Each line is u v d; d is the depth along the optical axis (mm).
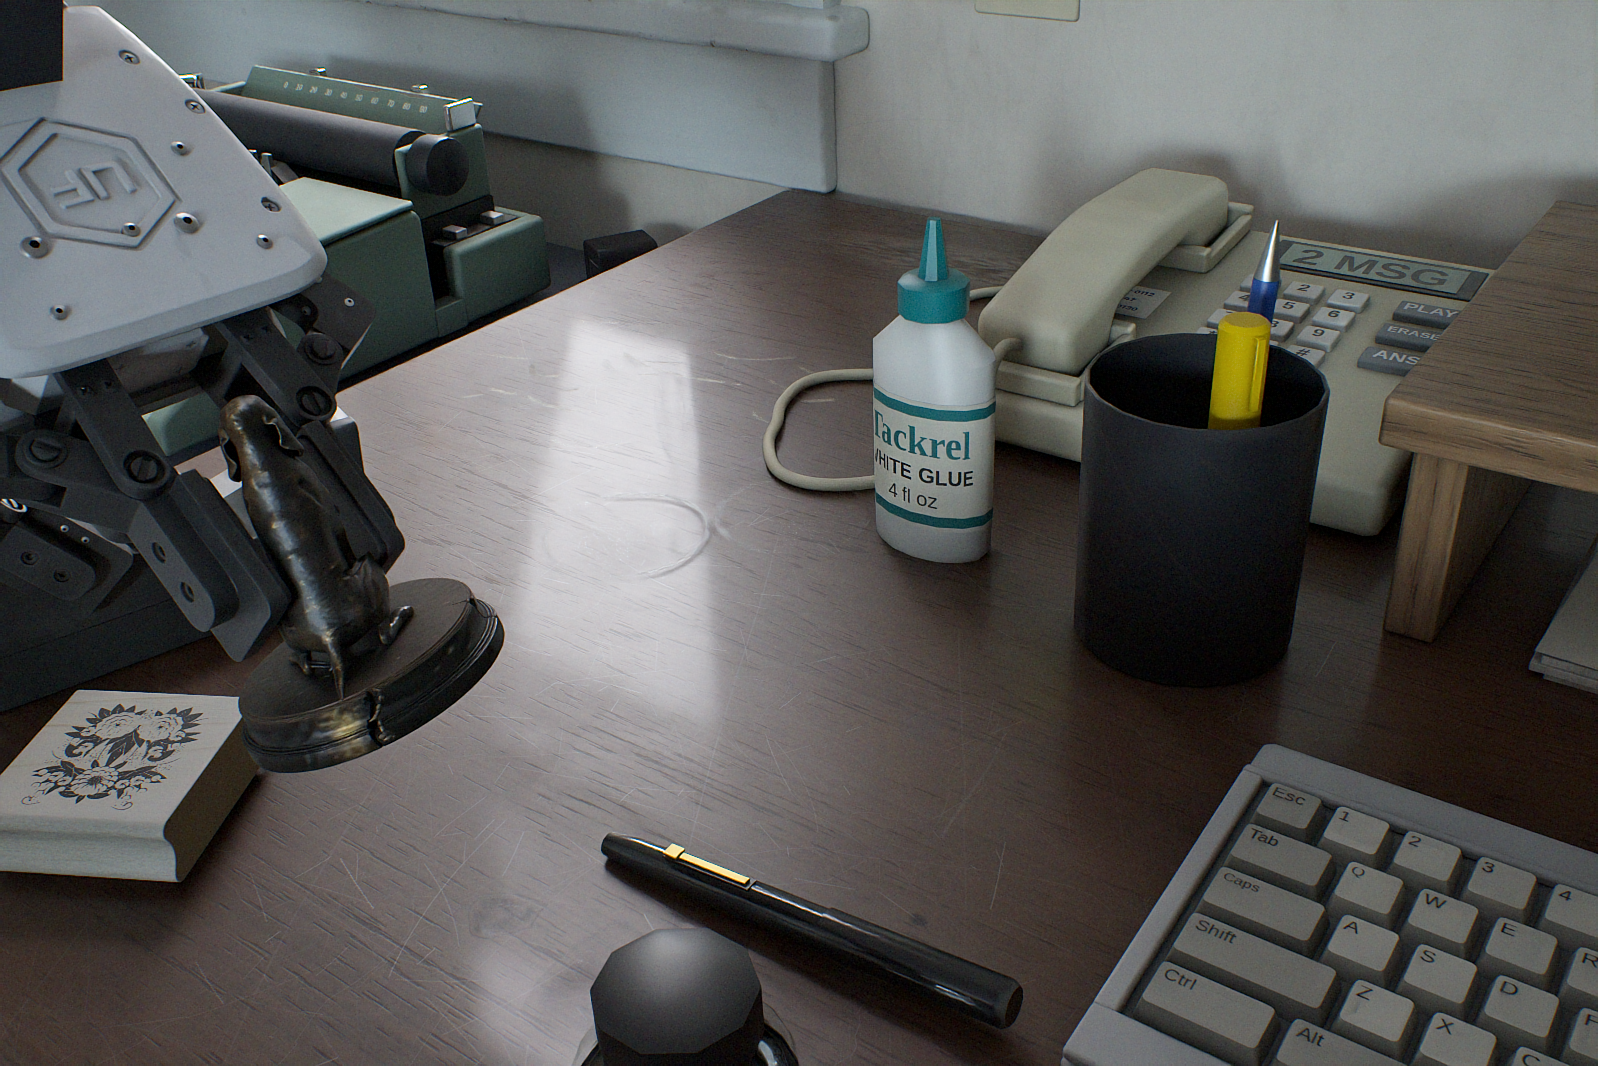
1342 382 654
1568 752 489
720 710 528
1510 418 487
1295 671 533
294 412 390
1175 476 488
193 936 444
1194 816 470
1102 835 464
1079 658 546
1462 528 531
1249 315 482
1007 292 684
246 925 447
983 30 933
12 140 366
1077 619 554
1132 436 491
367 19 1245
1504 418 487
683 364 789
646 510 655
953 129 975
